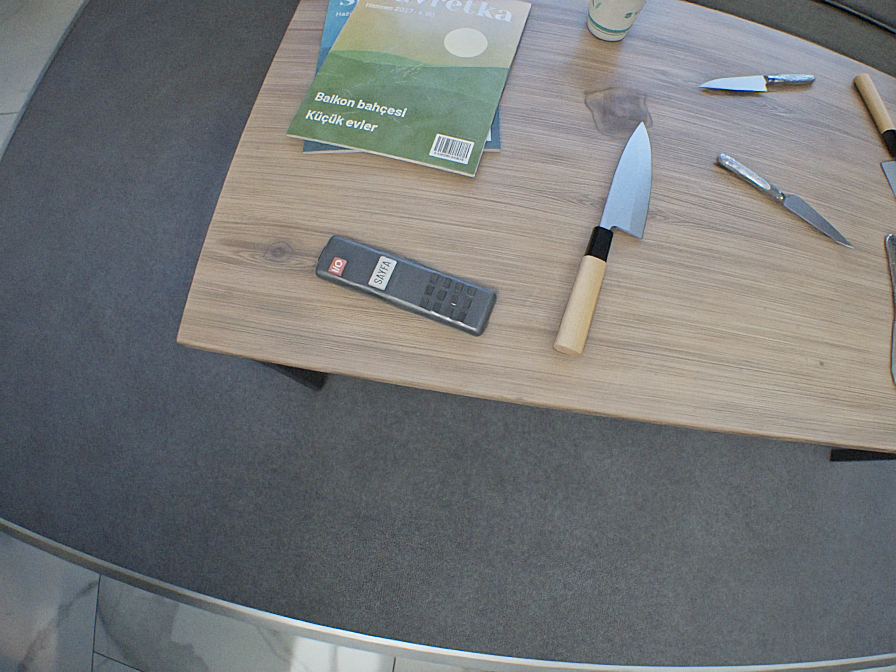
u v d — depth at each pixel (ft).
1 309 2.981
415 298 1.484
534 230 1.600
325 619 2.593
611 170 1.658
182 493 2.736
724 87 1.743
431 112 1.663
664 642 2.570
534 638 2.586
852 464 2.808
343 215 1.605
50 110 3.386
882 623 2.546
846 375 1.504
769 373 1.503
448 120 1.656
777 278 1.580
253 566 2.653
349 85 1.690
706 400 1.482
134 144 3.279
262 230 1.592
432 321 1.528
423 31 1.755
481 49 1.735
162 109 3.355
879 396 1.488
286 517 2.720
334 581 2.646
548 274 1.567
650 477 2.795
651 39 1.813
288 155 1.658
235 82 3.403
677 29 1.835
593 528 2.730
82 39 3.574
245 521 2.708
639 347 1.518
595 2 1.646
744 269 1.584
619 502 2.761
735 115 1.735
